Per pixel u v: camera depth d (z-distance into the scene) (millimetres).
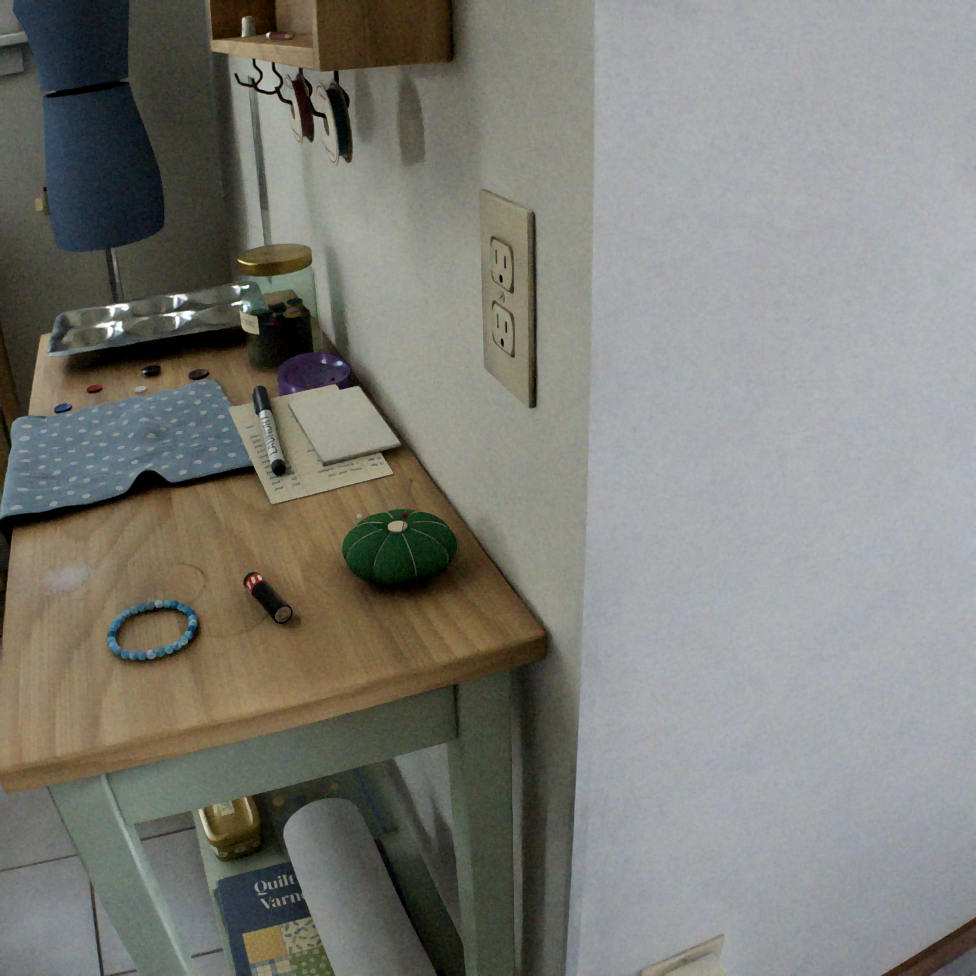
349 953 858
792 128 443
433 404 730
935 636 705
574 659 560
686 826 680
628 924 717
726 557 560
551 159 451
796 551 584
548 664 605
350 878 931
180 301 1135
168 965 622
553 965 747
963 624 717
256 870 1045
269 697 534
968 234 525
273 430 791
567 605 553
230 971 955
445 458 729
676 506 524
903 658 699
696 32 400
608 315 451
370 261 827
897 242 504
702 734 632
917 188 493
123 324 1056
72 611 607
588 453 484
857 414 552
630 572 533
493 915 738
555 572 561
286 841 1018
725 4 399
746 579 576
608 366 464
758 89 426
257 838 1106
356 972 840
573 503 515
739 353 494
